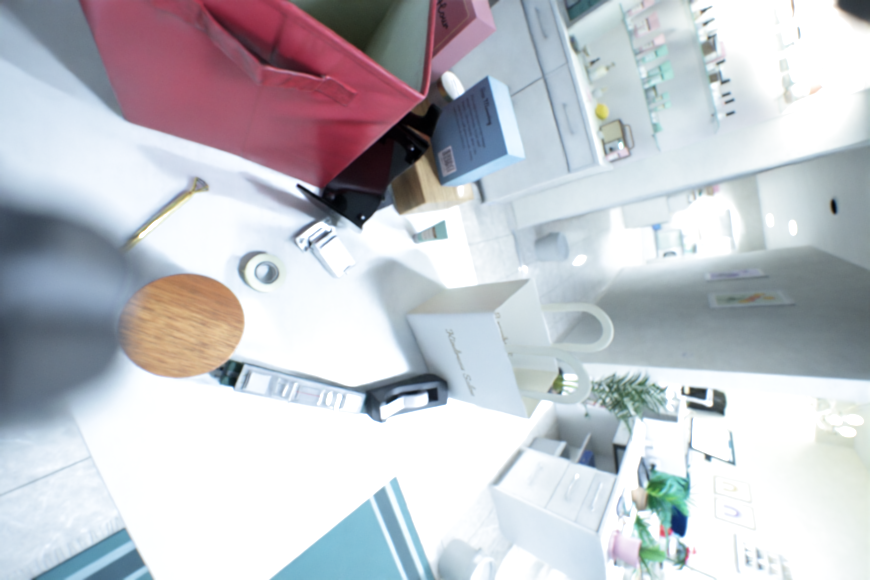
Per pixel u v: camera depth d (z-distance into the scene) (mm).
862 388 1059
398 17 357
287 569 903
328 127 306
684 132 1328
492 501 1775
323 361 434
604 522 1300
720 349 1670
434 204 548
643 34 1223
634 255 6082
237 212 367
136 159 290
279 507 356
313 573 962
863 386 1055
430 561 1362
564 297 2892
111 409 255
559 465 1768
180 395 300
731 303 2236
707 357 1635
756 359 1454
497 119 426
